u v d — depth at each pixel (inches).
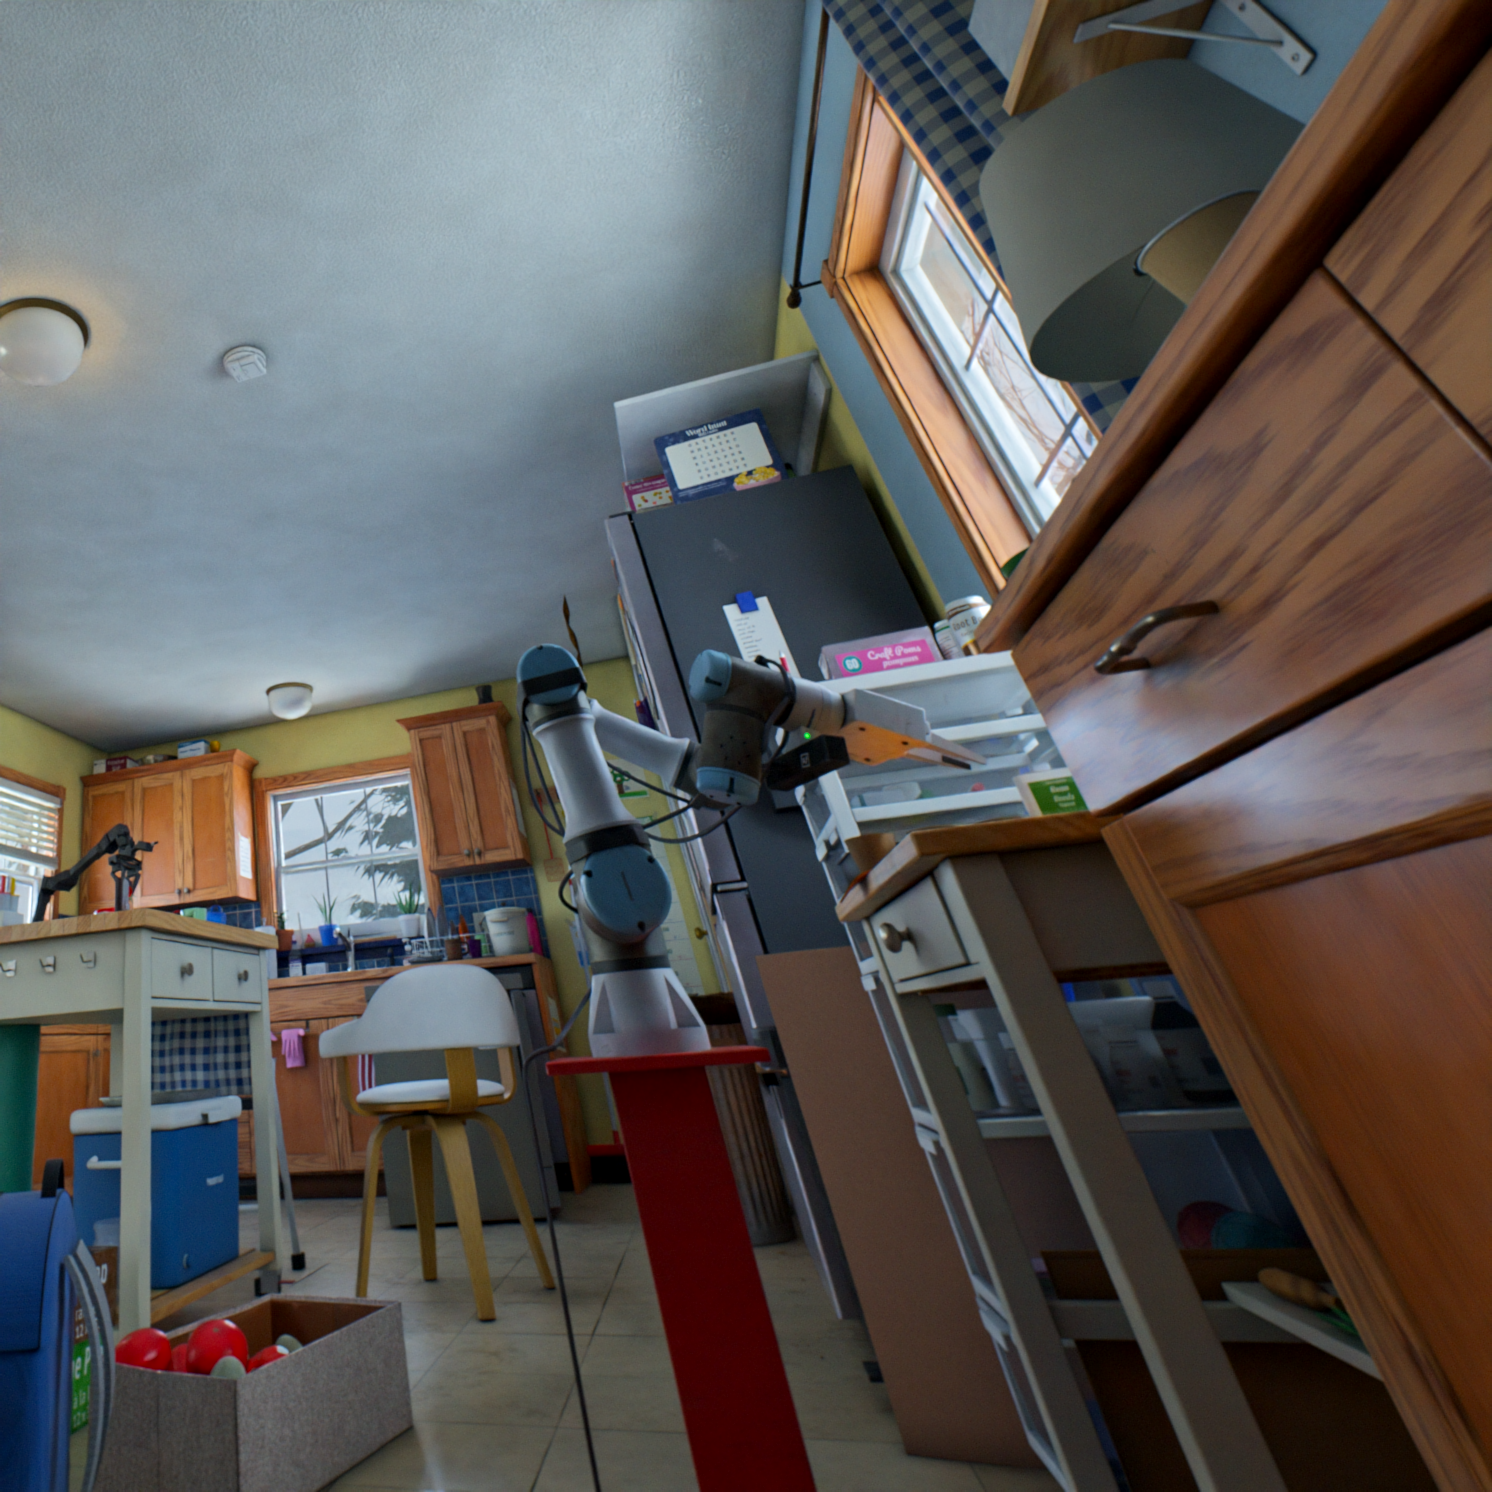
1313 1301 36.69
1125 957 31.13
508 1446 60.95
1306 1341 39.71
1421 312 14.83
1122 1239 27.83
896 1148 61.44
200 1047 117.63
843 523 96.00
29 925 96.23
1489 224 13.46
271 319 111.47
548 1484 55.33
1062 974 33.39
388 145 91.15
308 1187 175.35
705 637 95.87
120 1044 118.15
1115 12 38.78
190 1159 94.83
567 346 119.28
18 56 80.85
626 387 127.62
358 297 109.16
